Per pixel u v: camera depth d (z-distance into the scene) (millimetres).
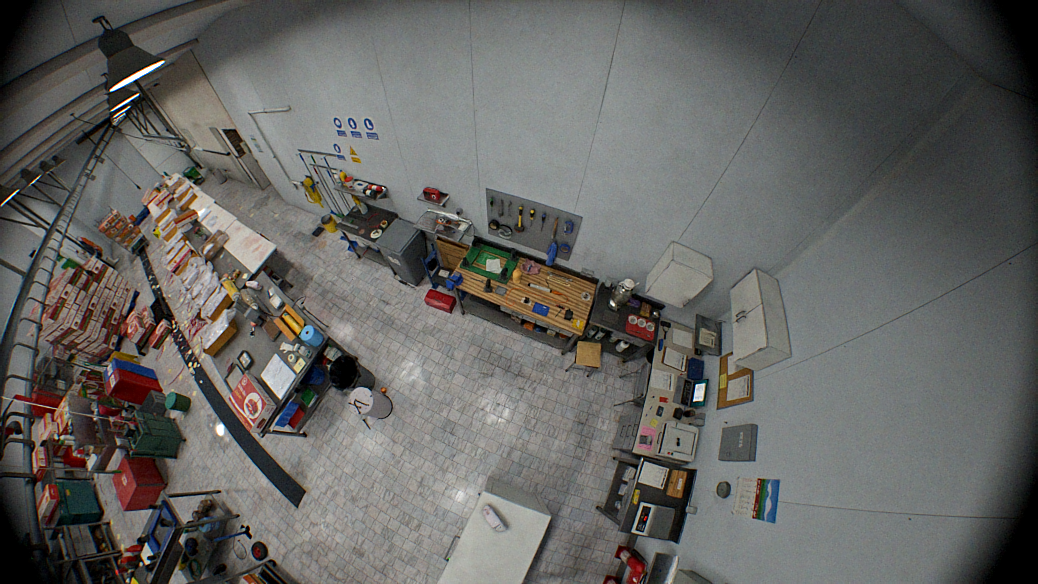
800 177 1114
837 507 563
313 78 1930
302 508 2049
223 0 838
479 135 2038
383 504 2276
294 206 5010
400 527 2147
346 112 2237
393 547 1995
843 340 943
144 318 2728
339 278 3962
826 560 454
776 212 1388
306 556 1715
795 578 525
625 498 1940
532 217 2533
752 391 1633
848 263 1016
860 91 572
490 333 3597
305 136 2786
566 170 2017
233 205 5168
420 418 2918
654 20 915
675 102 1238
